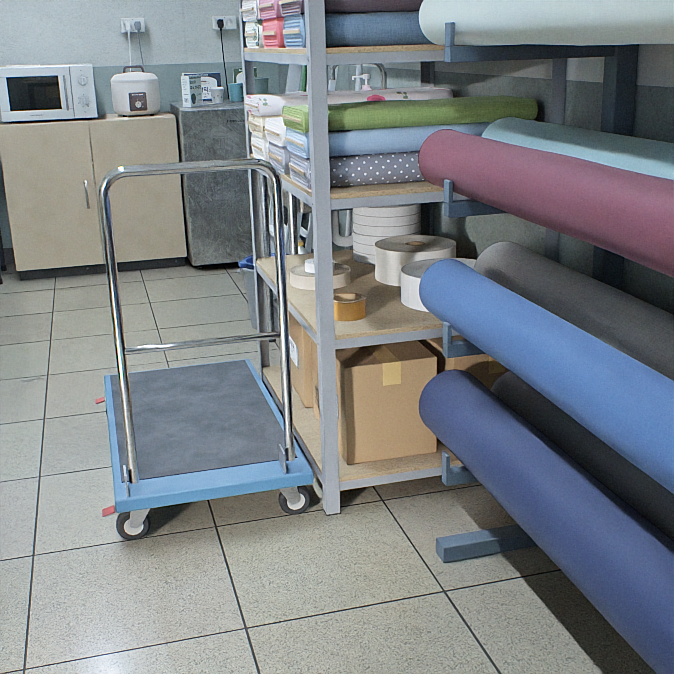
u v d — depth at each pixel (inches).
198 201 187.39
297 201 121.95
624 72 74.46
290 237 121.84
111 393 111.16
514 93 96.67
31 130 180.50
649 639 52.80
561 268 76.96
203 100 199.34
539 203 60.14
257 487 88.38
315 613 77.06
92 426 116.27
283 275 84.08
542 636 73.25
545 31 57.96
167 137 187.67
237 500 96.41
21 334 154.43
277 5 89.66
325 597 79.23
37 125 180.52
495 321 69.84
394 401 93.82
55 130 181.66
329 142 84.06
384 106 85.72
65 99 179.78
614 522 60.05
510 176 64.12
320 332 86.73
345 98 104.90
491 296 73.04
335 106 87.10
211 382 113.43
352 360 93.41
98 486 100.39
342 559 84.92
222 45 201.33
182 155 186.72
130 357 141.47
